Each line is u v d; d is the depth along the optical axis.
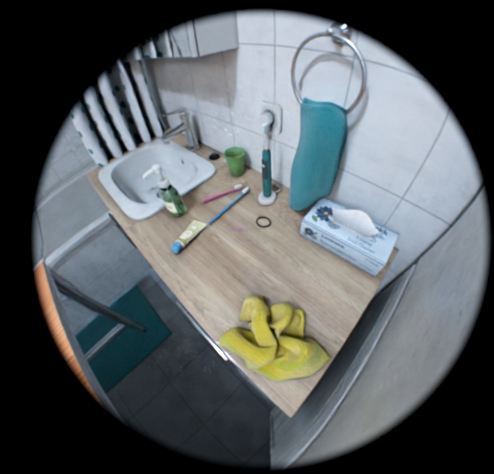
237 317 0.452
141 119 0.870
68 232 1.436
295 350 0.371
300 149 0.461
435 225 0.425
